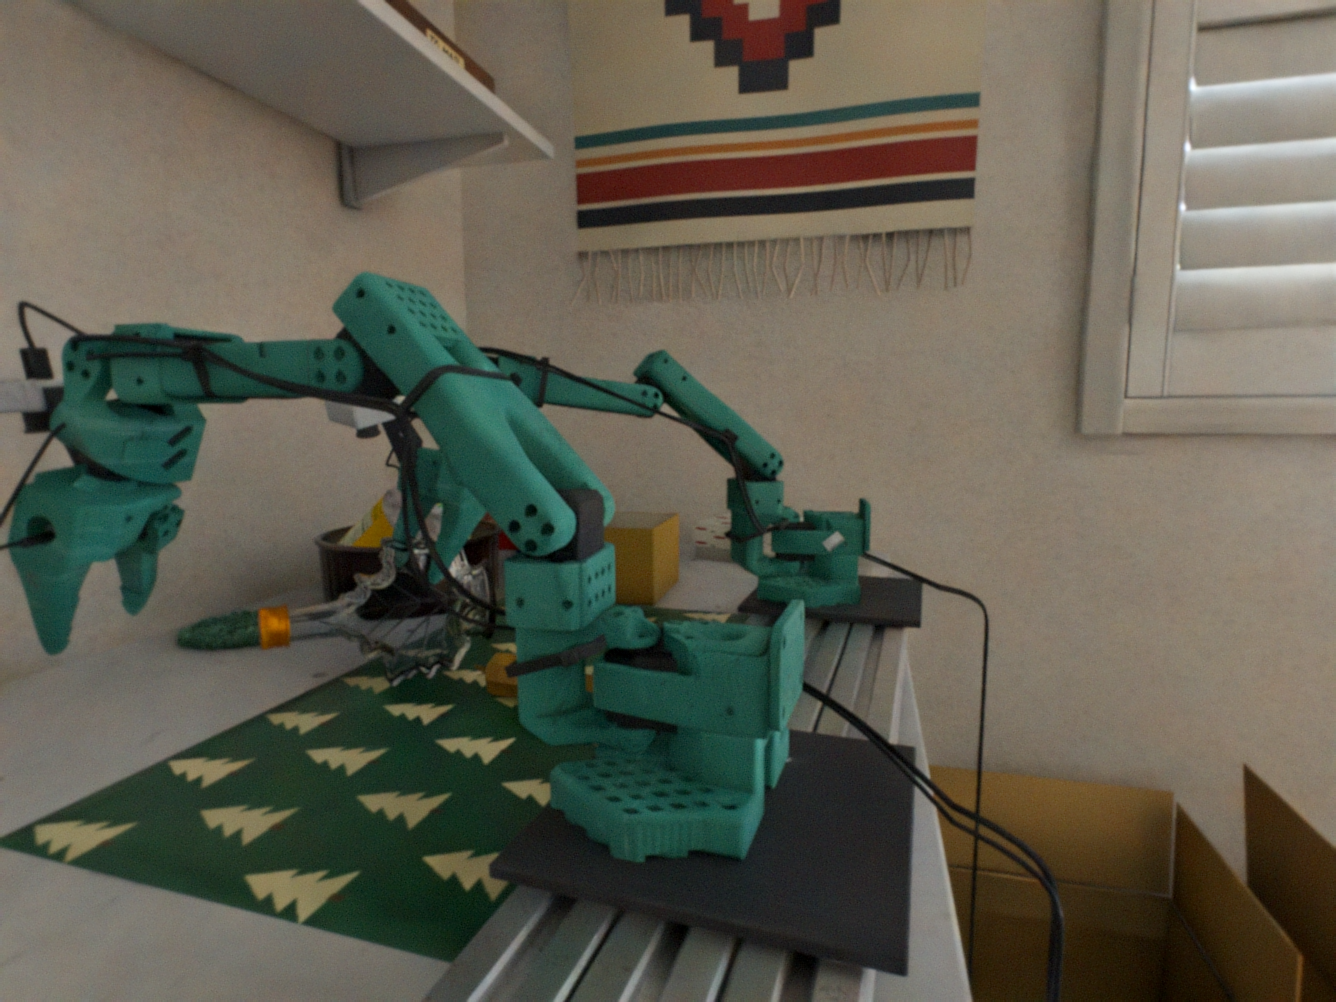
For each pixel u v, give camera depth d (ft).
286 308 2.849
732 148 3.610
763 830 0.931
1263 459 3.261
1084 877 3.415
